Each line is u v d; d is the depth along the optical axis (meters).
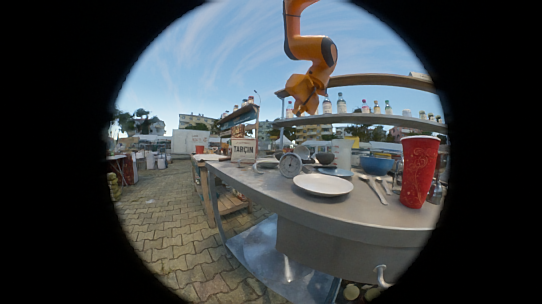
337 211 0.103
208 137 5.807
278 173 0.307
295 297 0.162
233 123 1.512
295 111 0.316
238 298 0.178
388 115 0.287
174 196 1.100
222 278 0.295
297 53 0.216
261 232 0.627
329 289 0.172
